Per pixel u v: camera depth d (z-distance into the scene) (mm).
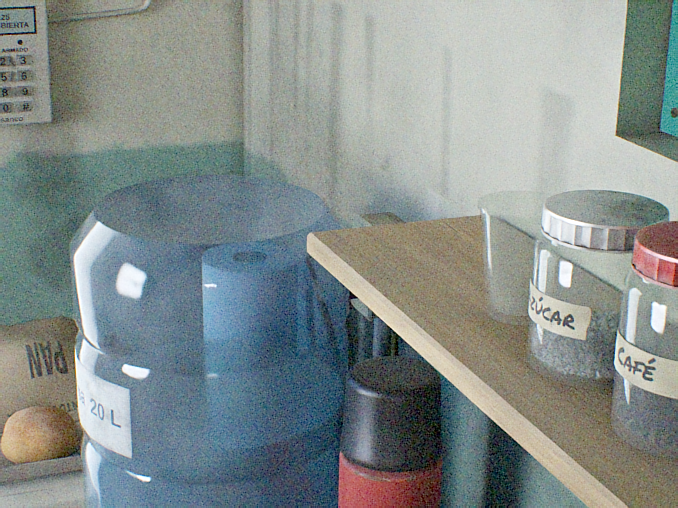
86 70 1811
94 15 1780
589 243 832
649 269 755
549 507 1182
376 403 1141
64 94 1811
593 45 1039
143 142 1872
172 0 1824
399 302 1001
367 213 1511
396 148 1416
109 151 1859
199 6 1840
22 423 1526
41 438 1517
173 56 1849
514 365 895
